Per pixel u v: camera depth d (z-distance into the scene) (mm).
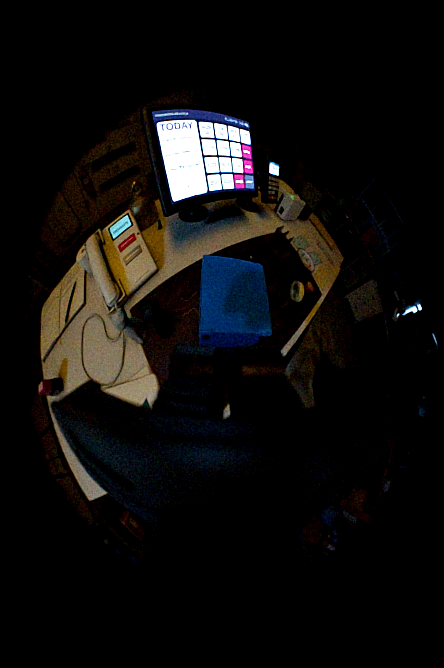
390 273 3518
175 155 111
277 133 1045
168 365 259
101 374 207
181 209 198
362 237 962
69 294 188
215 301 183
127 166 665
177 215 344
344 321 1624
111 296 200
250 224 403
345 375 346
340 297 1732
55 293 158
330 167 1714
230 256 346
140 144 536
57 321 159
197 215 352
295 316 358
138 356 245
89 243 138
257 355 51
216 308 181
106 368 215
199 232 343
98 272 166
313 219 659
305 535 600
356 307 1501
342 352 1456
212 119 79
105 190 715
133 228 219
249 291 199
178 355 51
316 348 496
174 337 273
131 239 221
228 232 367
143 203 233
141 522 391
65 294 181
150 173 1072
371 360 1880
